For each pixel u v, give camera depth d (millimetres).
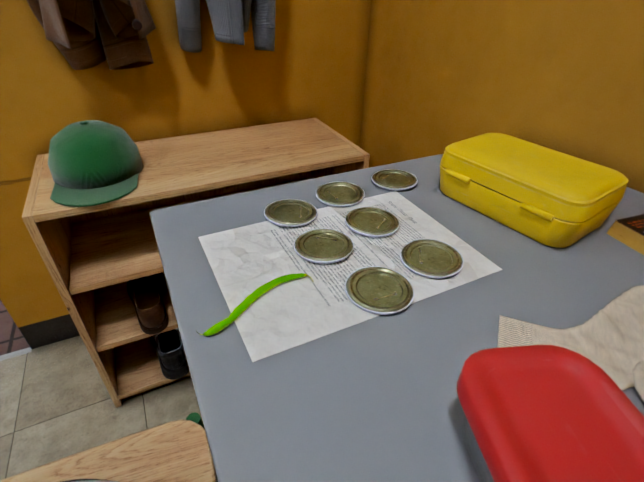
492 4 783
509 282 432
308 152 1001
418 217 540
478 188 534
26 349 1239
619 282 436
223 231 503
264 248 475
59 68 897
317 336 364
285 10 1039
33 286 1136
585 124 678
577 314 394
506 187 500
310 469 267
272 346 353
